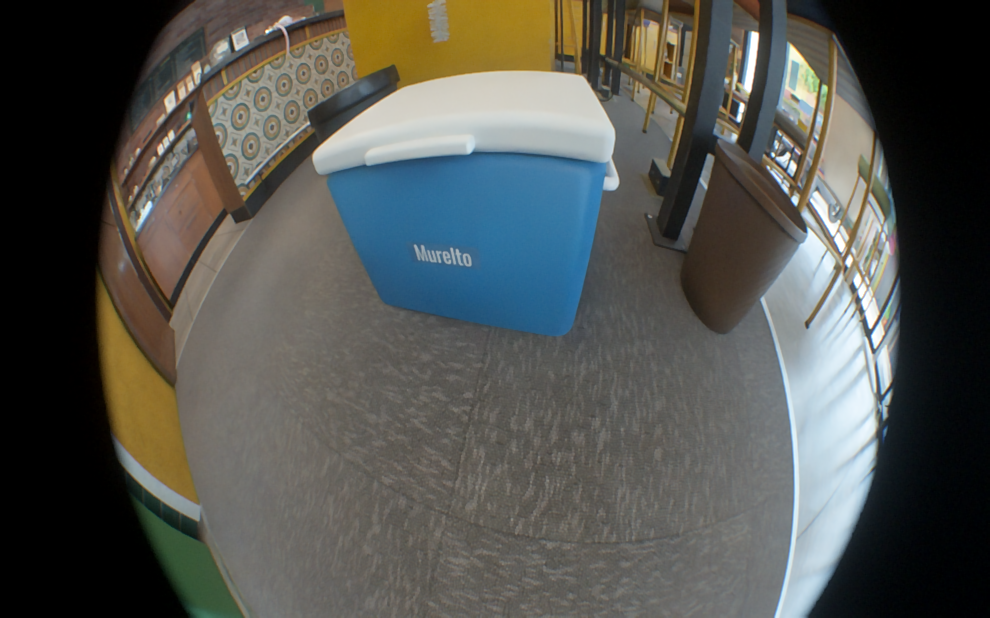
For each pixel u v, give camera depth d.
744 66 1.166
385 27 0.364
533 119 0.162
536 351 0.343
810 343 0.221
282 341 0.380
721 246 0.249
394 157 0.190
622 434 0.264
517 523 0.222
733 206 0.206
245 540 0.130
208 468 0.172
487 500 0.240
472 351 0.351
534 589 0.173
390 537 0.209
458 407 0.307
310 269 0.497
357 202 0.255
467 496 0.243
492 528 0.220
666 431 0.252
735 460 0.193
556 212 0.213
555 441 0.273
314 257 0.523
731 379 0.264
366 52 0.409
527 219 0.226
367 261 0.332
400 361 0.348
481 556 0.201
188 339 0.407
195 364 0.335
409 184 0.226
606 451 0.256
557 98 0.188
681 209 0.388
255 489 0.200
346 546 0.192
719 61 0.168
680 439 0.241
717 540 0.139
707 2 0.114
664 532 0.179
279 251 0.582
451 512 0.232
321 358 0.355
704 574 0.118
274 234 0.666
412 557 0.197
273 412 0.291
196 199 0.821
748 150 0.234
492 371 0.332
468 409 0.305
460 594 0.173
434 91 0.259
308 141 1.203
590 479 0.241
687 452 0.228
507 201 0.218
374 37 0.381
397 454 0.272
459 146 0.175
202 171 0.818
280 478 0.226
